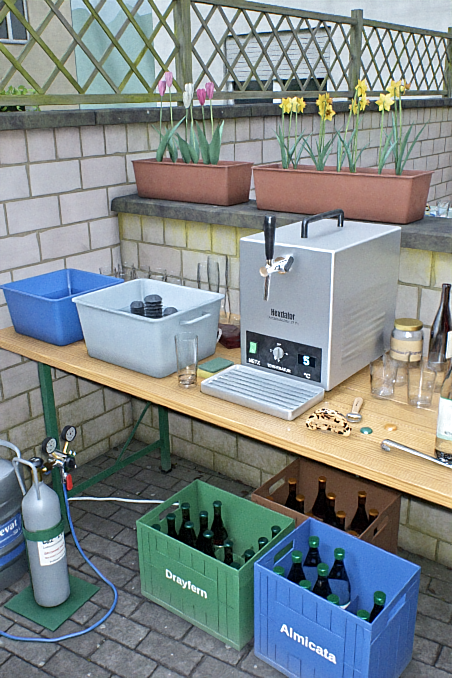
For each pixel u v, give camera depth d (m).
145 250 2.777
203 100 2.418
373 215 2.112
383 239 1.850
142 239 2.773
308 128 3.846
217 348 2.140
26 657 1.938
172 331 1.887
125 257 2.867
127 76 2.870
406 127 4.864
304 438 1.565
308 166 2.385
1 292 2.454
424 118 5.080
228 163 2.603
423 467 1.434
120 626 2.045
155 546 2.049
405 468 1.431
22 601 2.147
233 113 3.229
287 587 1.757
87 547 2.411
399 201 2.040
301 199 2.259
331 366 1.756
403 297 2.099
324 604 1.678
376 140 4.537
